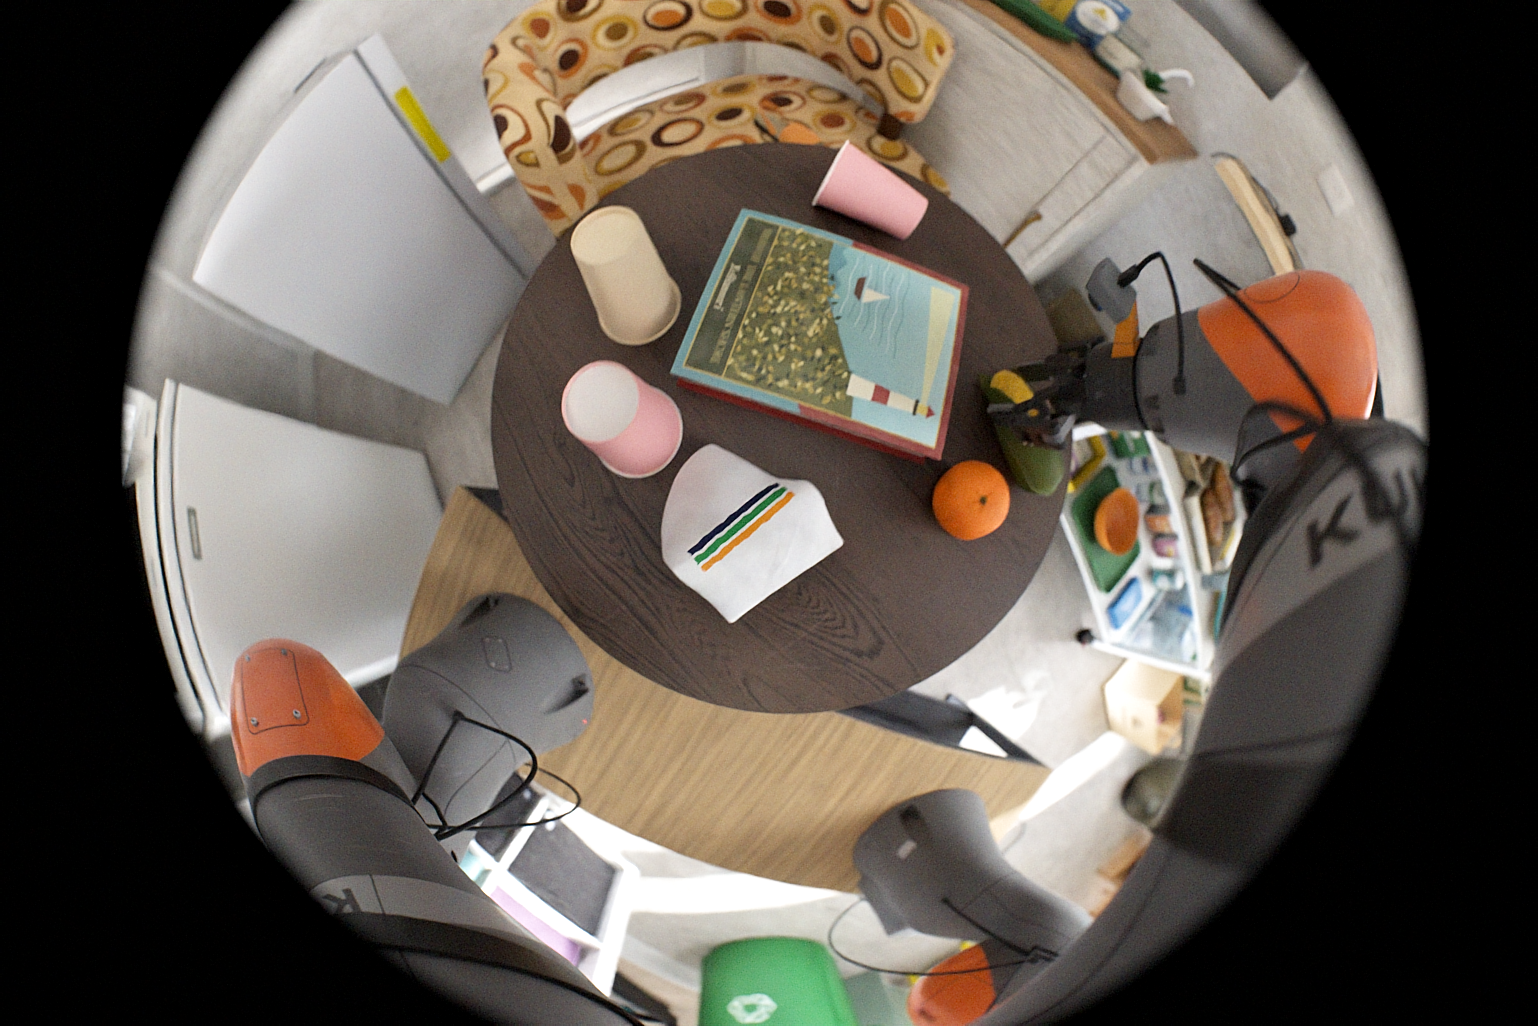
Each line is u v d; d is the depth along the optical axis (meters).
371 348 0.532
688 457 0.377
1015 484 0.402
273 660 0.073
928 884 0.270
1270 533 0.054
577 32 0.388
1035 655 0.909
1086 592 0.951
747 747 0.437
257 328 0.506
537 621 0.415
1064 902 0.144
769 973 0.442
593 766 0.409
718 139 0.586
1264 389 0.101
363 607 0.413
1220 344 0.131
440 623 0.420
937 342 0.375
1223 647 0.059
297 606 0.260
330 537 0.401
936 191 0.461
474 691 0.262
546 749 0.339
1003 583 0.383
